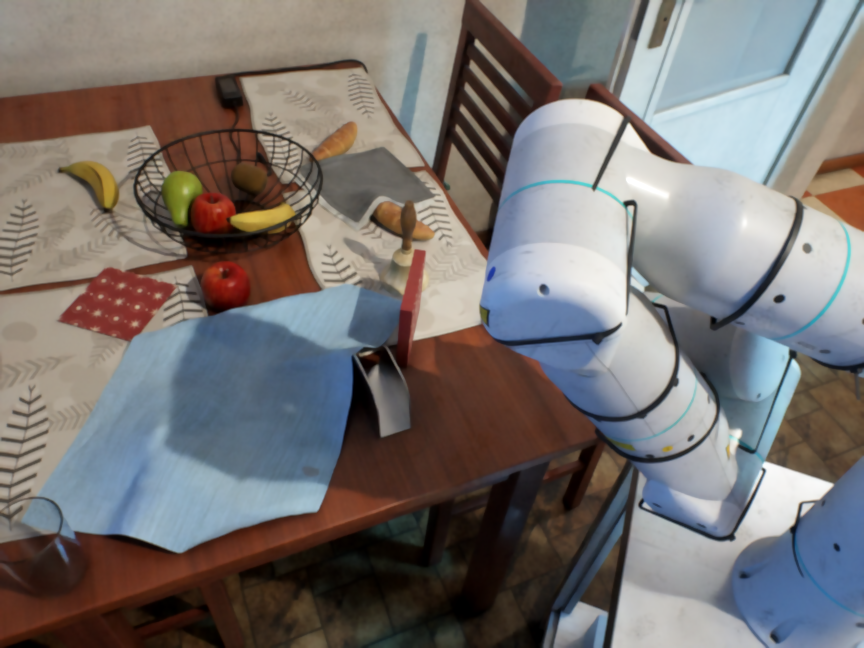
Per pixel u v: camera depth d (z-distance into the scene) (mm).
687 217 472
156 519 763
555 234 425
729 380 642
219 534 784
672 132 1730
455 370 999
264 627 1427
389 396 952
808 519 696
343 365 937
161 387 908
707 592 786
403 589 1508
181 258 1107
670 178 481
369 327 1036
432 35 1719
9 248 1085
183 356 963
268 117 1419
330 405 919
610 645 737
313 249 1149
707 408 598
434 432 921
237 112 1415
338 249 1156
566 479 1739
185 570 763
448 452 901
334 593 1488
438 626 1460
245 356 970
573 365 477
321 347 1002
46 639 1373
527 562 1577
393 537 1590
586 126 477
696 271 474
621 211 453
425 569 1544
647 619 759
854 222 2650
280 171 1293
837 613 675
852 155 2887
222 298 998
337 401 917
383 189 1275
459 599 1504
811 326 493
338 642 1420
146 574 757
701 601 778
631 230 447
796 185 2357
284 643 1409
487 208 2245
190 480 789
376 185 1283
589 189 446
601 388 521
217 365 952
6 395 896
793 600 712
